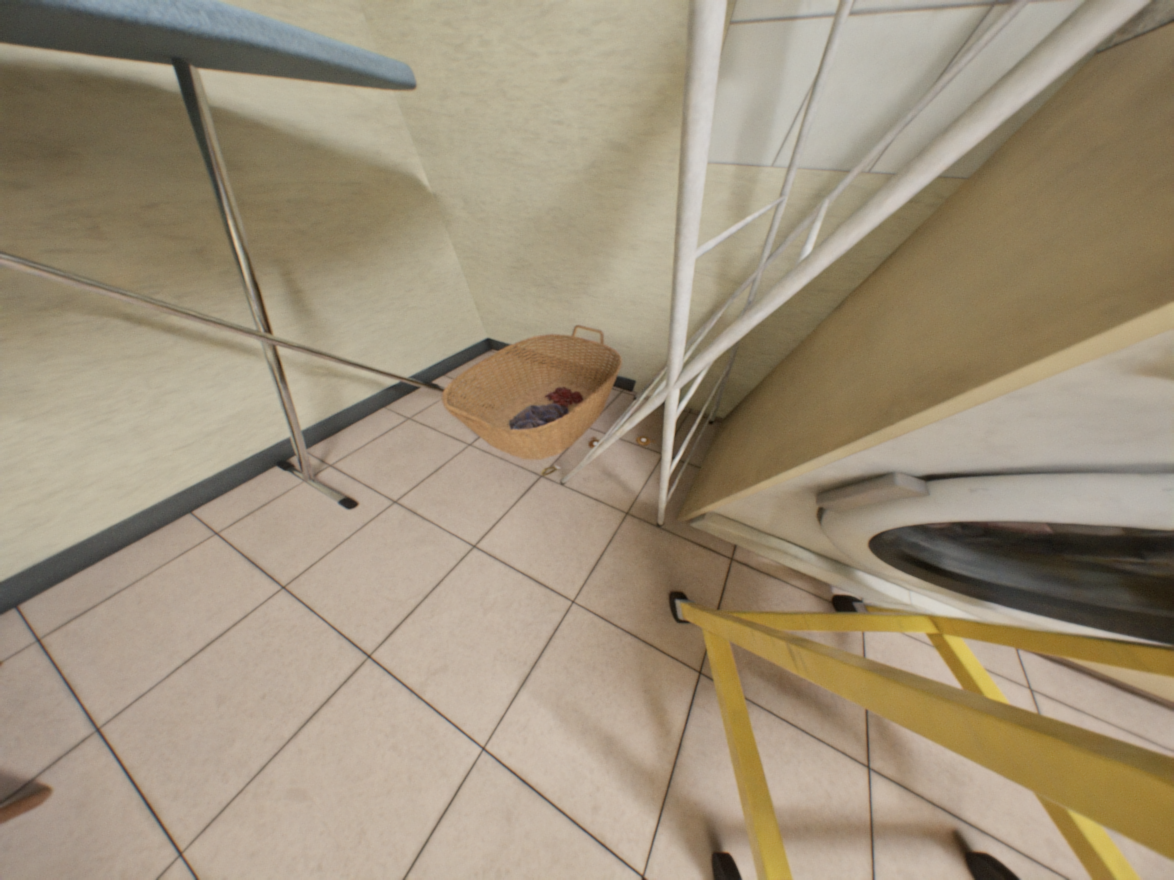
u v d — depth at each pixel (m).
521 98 0.514
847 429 0.285
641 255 0.656
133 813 0.389
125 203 0.427
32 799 0.386
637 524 0.715
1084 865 0.296
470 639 0.538
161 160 0.432
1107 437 0.195
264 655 0.511
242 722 0.453
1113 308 0.142
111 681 0.480
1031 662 0.543
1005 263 0.226
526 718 0.467
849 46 0.341
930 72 0.333
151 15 0.234
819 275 0.542
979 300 0.228
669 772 0.432
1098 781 0.105
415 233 0.777
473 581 0.609
